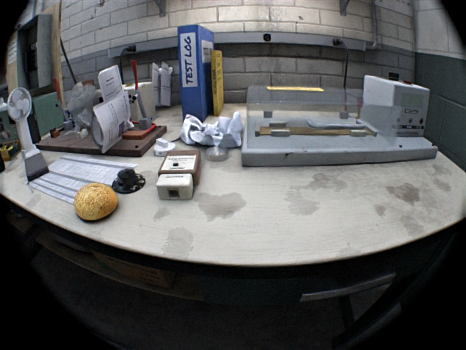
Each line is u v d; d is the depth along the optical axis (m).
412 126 0.422
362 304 0.726
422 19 0.634
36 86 0.705
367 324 0.439
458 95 0.499
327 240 0.226
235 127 0.518
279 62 0.877
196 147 0.503
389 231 0.215
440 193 0.253
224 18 0.829
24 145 0.417
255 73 0.902
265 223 0.267
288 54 0.862
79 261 0.809
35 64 0.653
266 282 0.263
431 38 0.610
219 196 0.327
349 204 0.284
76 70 0.944
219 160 0.433
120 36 0.875
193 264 0.212
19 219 0.938
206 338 0.662
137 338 0.595
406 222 0.220
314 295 0.230
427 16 0.587
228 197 0.324
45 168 0.356
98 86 0.968
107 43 0.888
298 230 0.249
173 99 0.967
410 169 0.349
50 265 0.857
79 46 0.896
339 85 0.885
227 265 0.209
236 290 0.276
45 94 0.685
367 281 0.224
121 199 0.310
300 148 0.408
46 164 0.371
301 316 0.756
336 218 0.261
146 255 0.216
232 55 0.883
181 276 0.851
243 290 0.275
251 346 0.617
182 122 0.689
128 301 0.810
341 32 0.802
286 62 0.875
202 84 0.662
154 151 0.467
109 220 0.260
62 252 0.827
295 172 0.385
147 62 0.914
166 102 0.848
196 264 0.211
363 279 0.230
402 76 0.827
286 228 0.255
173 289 0.773
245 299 0.287
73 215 0.256
